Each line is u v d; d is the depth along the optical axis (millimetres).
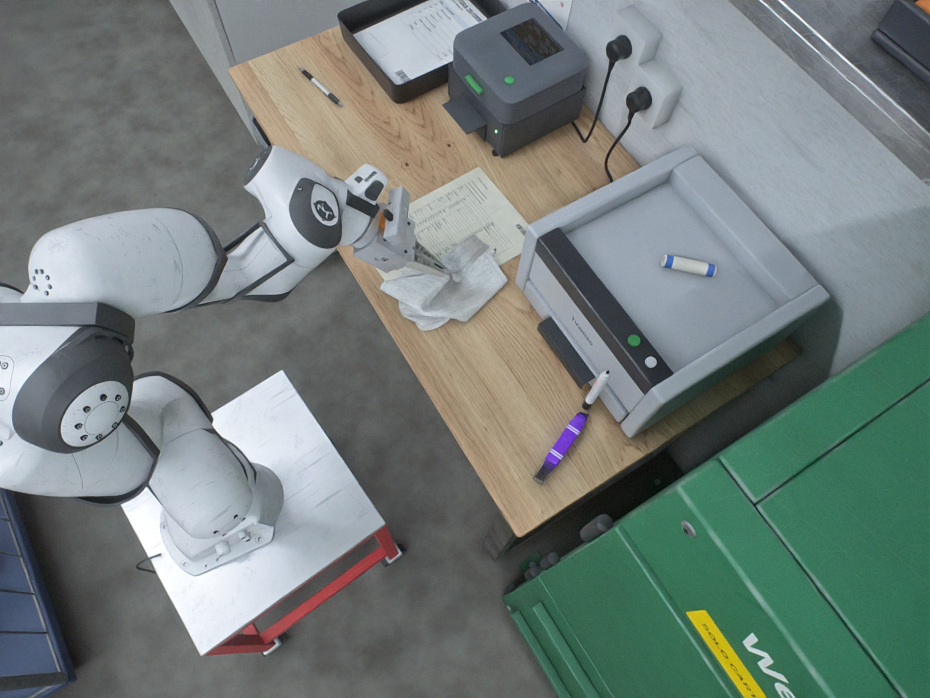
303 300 2027
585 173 1330
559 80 1230
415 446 1851
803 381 1227
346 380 1924
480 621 1669
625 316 984
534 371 1147
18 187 2159
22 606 1489
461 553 1736
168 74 2385
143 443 752
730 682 551
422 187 1300
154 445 771
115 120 2289
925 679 411
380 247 1027
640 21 1129
